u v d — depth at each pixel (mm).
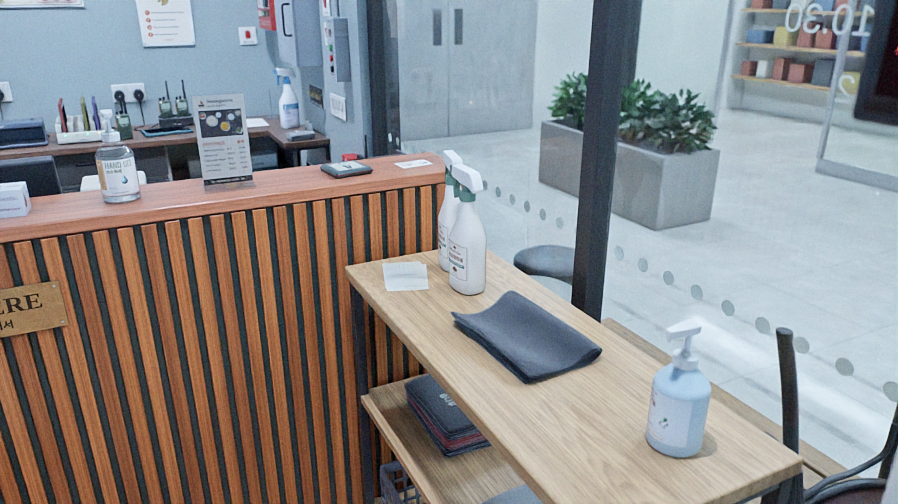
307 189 1497
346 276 1537
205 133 1444
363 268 1530
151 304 1436
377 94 2371
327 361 1669
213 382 1549
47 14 3006
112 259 1358
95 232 1327
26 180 1533
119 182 1373
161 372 1497
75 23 3065
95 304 1372
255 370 1587
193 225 1409
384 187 1580
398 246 1651
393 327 1295
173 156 3434
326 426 1748
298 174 1611
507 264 1551
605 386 1077
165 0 3185
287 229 1506
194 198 1428
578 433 964
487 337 1166
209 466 1618
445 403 1507
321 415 1715
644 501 837
